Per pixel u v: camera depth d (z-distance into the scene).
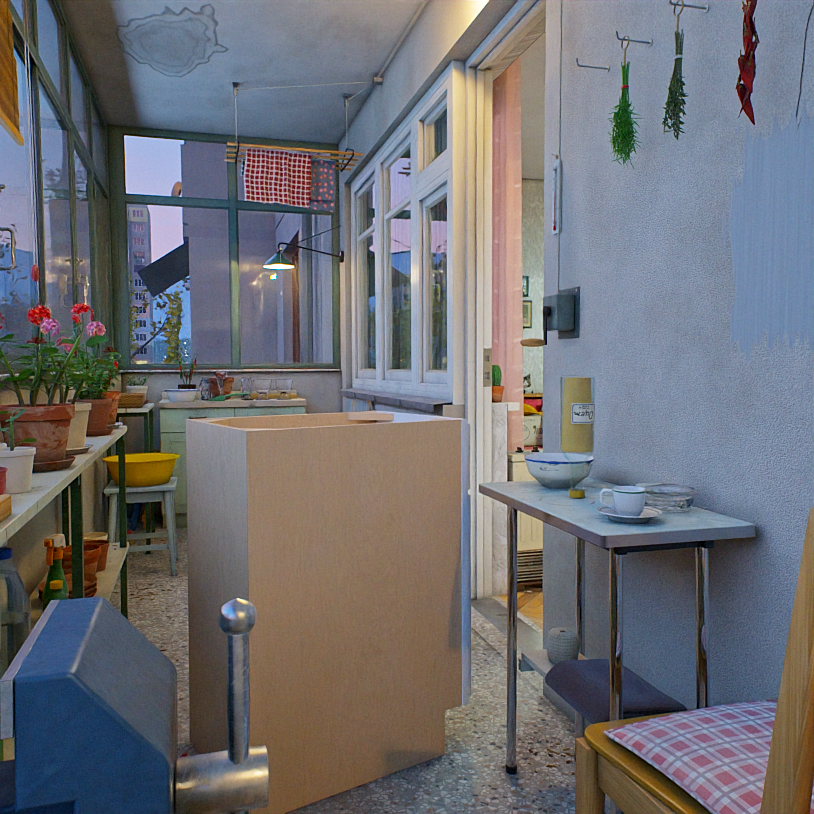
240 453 1.650
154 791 0.268
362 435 1.774
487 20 2.767
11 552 1.384
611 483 1.889
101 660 0.287
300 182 4.265
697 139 1.552
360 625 1.790
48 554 1.888
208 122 4.866
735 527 1.369
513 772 1.851
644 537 1.317
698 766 1.036
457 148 3.137
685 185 1.590
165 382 5.044
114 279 4.971
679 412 1.619
